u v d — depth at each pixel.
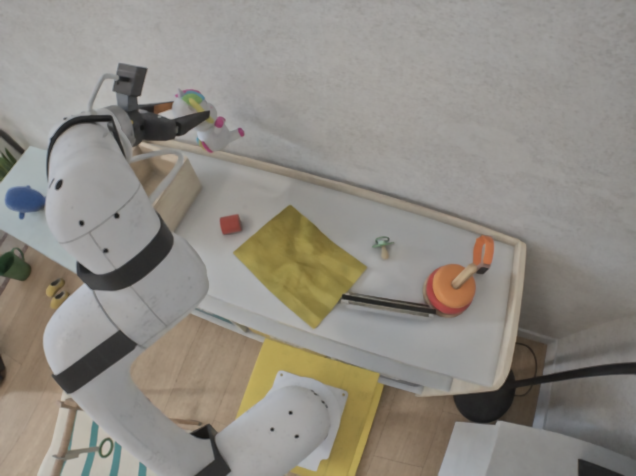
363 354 0.863
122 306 0.239
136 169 0.746
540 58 0.348
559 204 0.556
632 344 0.738
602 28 0.292
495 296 0.655
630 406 0.692
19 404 1.120
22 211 0.954
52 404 1.124
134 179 0.225
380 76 0.489
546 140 0.454
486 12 0.329
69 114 0.904
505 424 0.676
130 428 0.245
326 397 0.501
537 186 0.547
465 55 0.397
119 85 0.394
